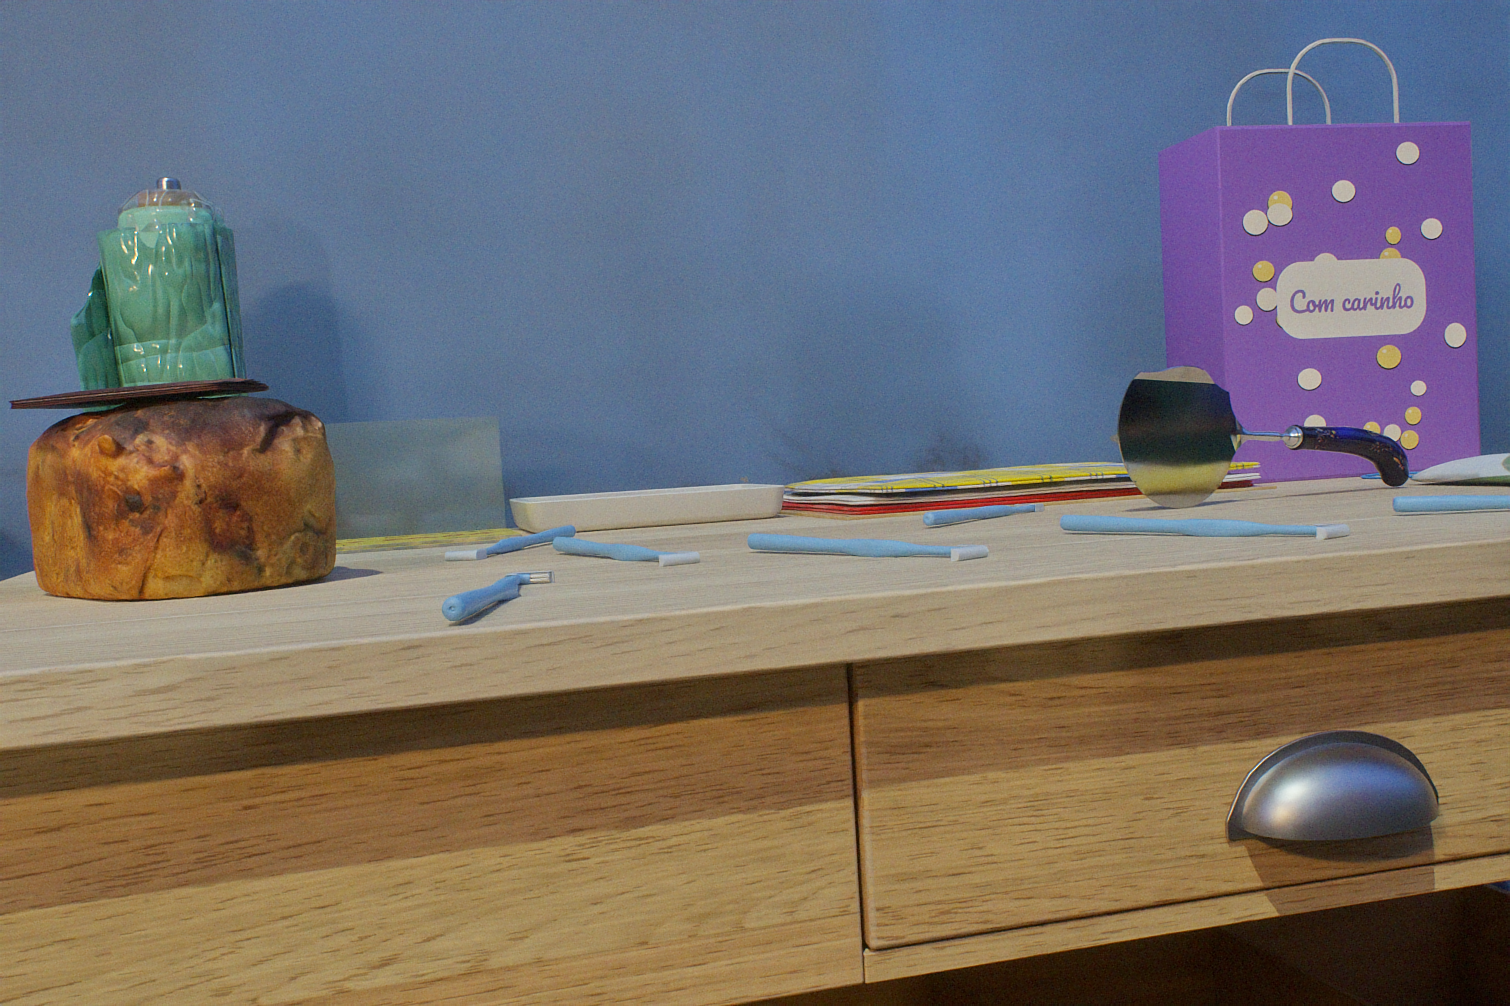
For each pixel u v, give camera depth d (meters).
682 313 1.240
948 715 0.555
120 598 0.666
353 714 0.495
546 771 0.514
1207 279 1.212
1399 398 1.228
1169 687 0.581
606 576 0.653
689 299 1.242
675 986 0.529
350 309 1.164
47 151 1.101
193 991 0.483
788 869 0.541
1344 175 1.210
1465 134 1.233
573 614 0.503
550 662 0.485
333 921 0.495
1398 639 0.611
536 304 1.205
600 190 1.218
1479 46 1.461
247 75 1.138
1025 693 0.564
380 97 1.167
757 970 0.538
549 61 1.203
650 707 0.524
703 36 1.239
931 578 0.558
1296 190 1.202
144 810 0.478
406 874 0.502
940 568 0.598
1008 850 0.563
